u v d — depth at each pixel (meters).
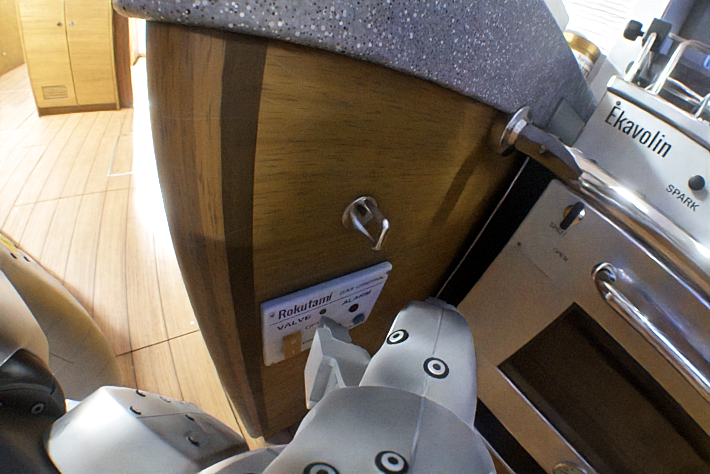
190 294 0.165
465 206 0.346
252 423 0.419
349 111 0.145
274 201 0.154
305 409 0.586
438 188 0.269
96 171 1.034
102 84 1.376
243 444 0.174
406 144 0.194
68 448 0.059
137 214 0.957
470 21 0.130
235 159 0.121
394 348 0.083
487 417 0.533
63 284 0.604
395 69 0.130
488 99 0.194
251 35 0.088
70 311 0.174
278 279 0.204
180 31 0.071
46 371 0.078
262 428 0.483
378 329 0.475
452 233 0.381
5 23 1.256
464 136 0.235
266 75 0.103
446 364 0.077
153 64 0.076
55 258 0.644
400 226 0.272
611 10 0.422
